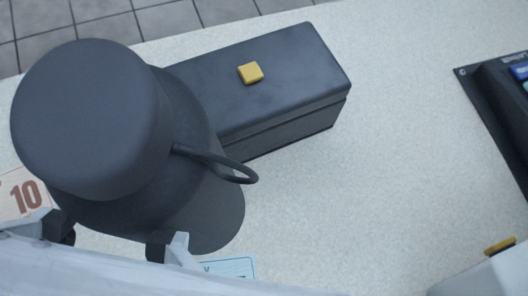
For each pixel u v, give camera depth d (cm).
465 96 58.6
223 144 44.6
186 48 56.6
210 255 46.9
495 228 51.5
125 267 15.6
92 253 16.1
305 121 48.9
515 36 64.3
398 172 53.0
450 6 64.9
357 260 48.3
